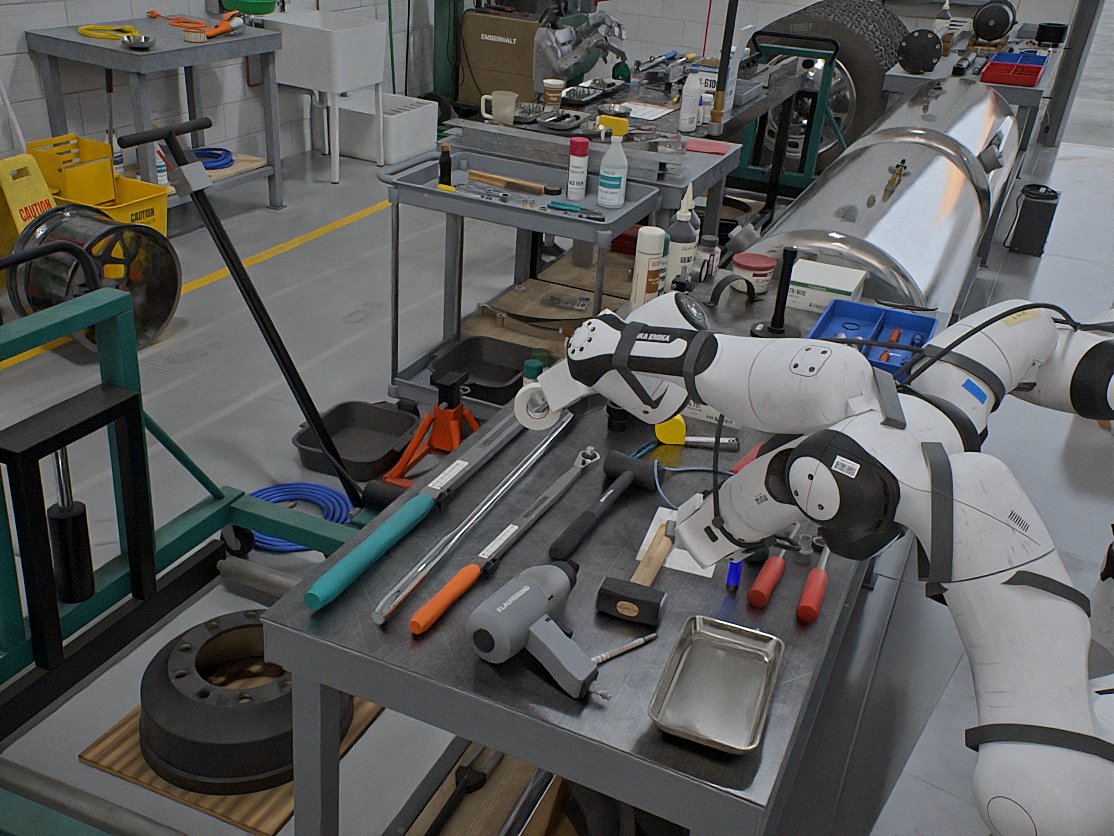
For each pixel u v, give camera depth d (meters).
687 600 1.766
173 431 3.873
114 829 2.273
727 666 1.616
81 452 3.713
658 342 1.360
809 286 2.927
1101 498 3.897
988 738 1.062
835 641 2.782
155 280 4.539
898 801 1.491
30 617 2.561
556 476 2.084
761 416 1.269
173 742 2.423
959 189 4.057
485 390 3.832
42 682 2.601
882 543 1.353
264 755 2.429
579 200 3.746
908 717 2.833
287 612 1.676
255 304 3.115
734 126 4.826
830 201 3.519
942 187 3.928
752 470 1.331
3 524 2.437
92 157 5.049
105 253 4.484
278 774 2.457
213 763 2.416
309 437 3.767
